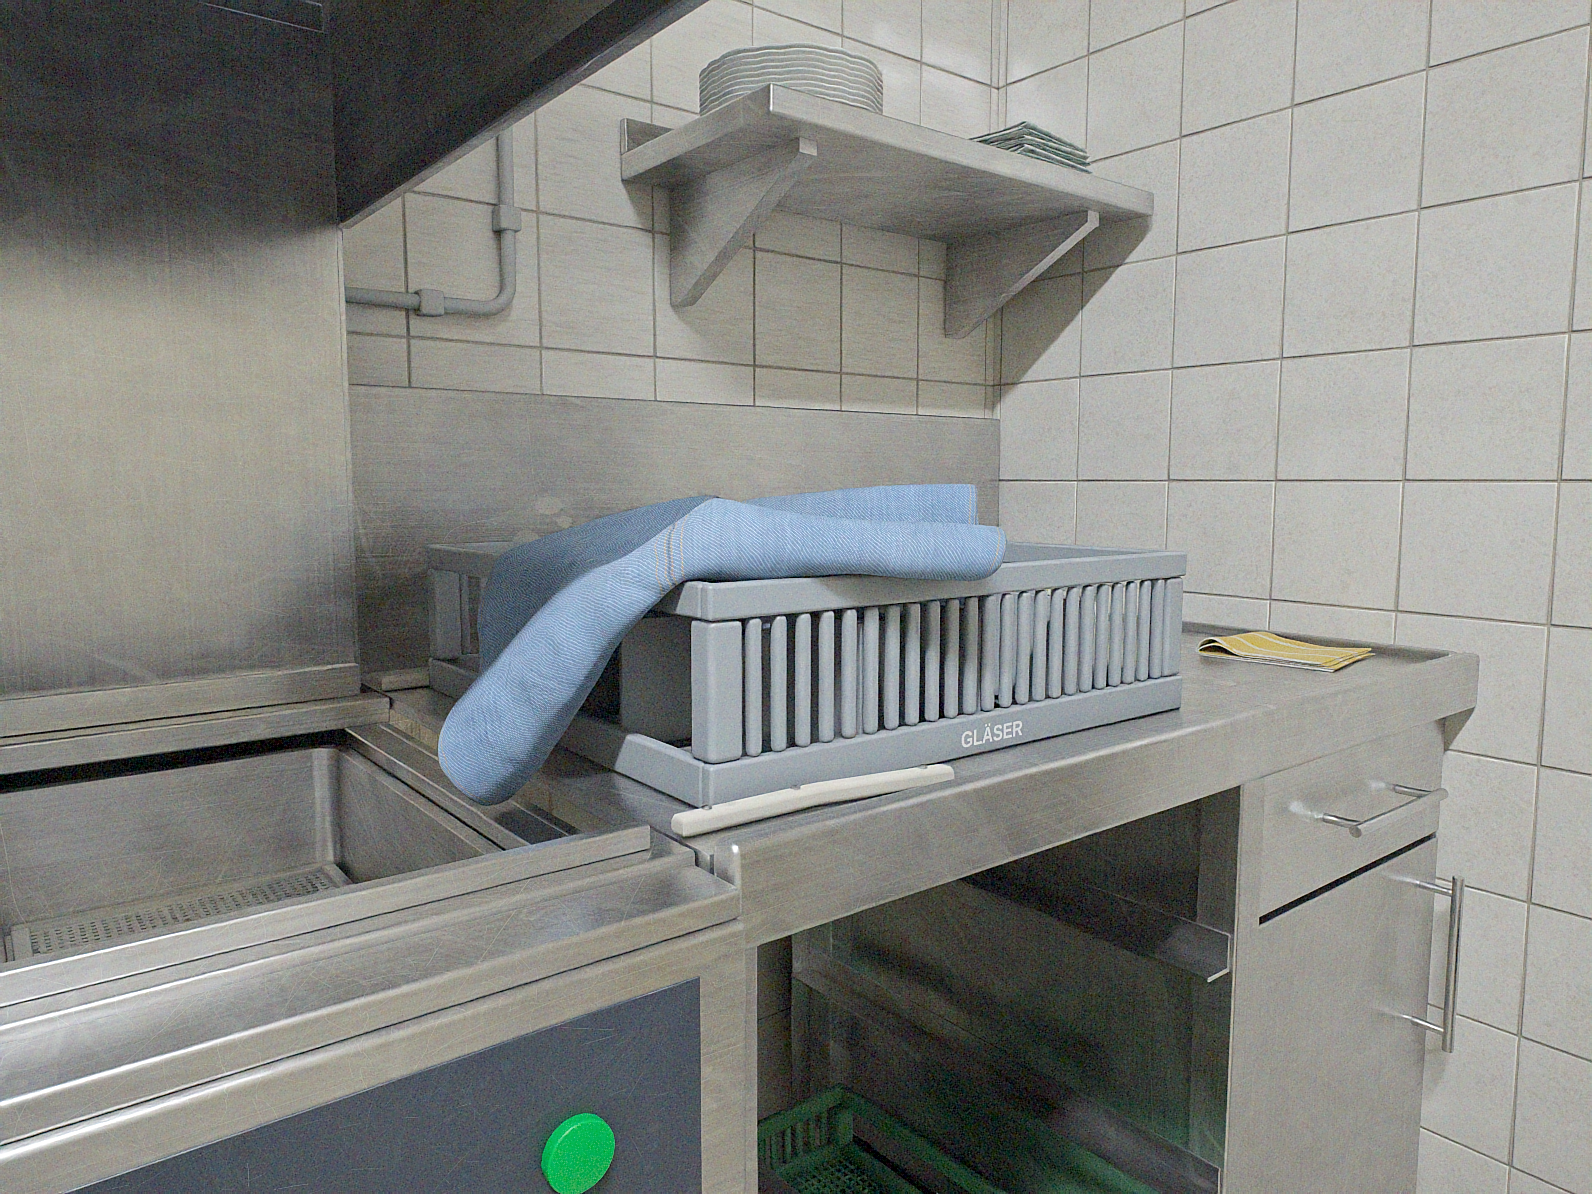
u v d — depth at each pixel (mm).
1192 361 1434
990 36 1647
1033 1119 1092
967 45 1618
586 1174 484
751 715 656
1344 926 1085
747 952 599
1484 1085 1206
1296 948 1023
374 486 1105
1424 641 1227
